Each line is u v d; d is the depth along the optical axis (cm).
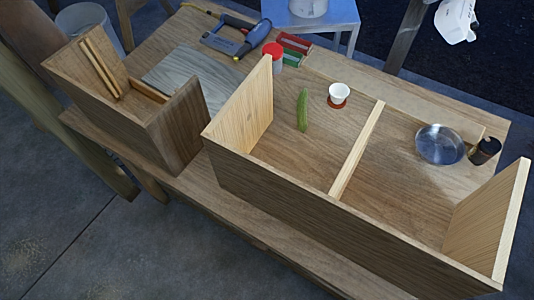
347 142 109.3
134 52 130.8
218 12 142.2
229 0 270.7
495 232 66.5
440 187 101.1
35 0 270.8
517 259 168.0
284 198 79.6
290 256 91.3
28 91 107.7
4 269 168.2
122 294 161.4
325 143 107.8
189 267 167.1
